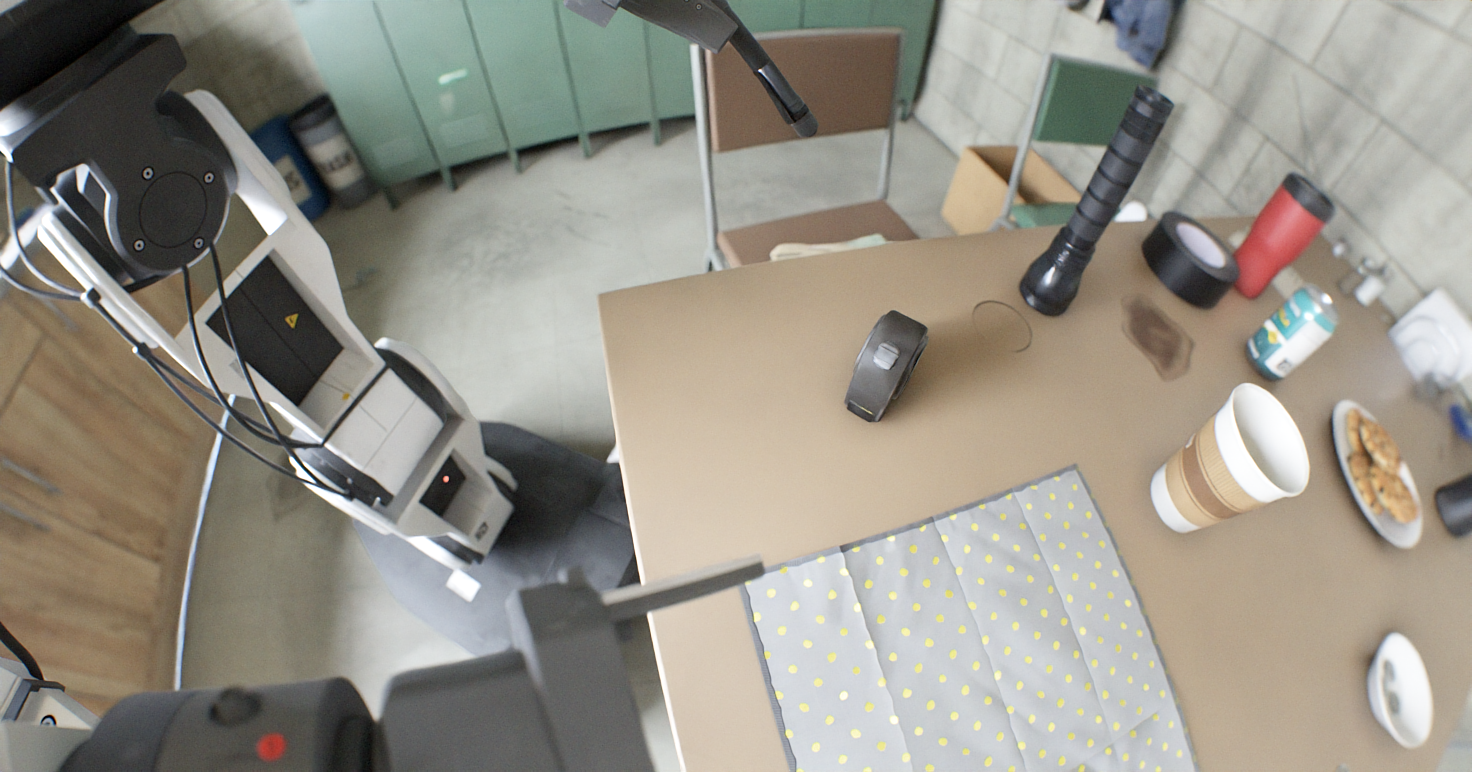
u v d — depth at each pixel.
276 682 0.841
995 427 0.352
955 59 1.678
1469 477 0.193
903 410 0.365
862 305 0.425
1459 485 0.204
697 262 1.532
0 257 0.504
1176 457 0.285
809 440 0.355
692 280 0.448
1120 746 0.212
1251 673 0.214
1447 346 0.284
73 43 0.106
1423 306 0.320
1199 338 0.396
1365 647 0.188
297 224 0.316
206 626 0.896
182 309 1.073
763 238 0.913
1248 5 0.530
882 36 0.719
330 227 1.840
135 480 0.817
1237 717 0.200
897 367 0.316
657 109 1.800
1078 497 0.314
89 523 0.639
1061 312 0.409
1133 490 0.313
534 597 0.125
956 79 1.722
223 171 0.252
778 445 0.354
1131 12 0.793
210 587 0.959
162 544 0.864
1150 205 1.055
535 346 1.372
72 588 0.545
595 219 1.685
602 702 0.109
